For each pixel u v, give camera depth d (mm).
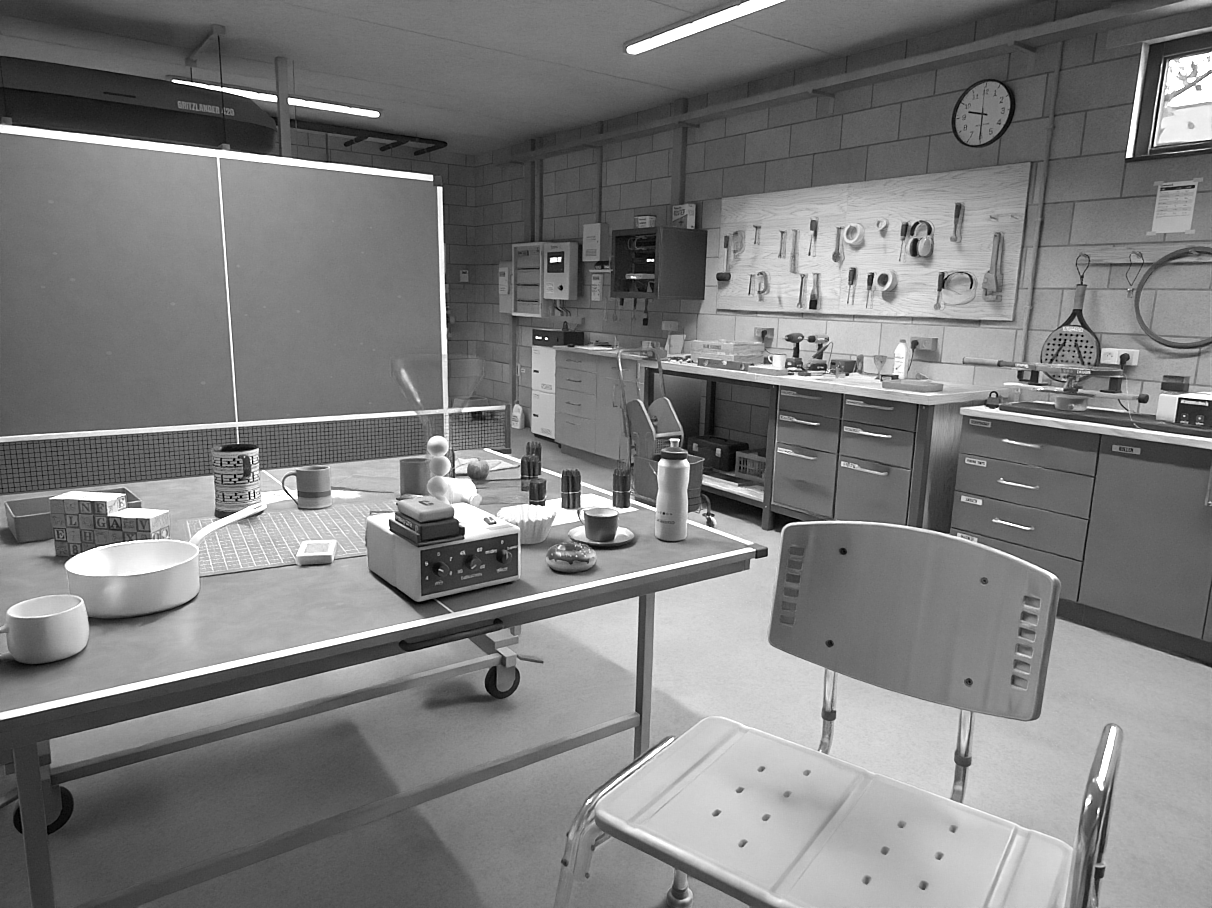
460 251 8653
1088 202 3784
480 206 8564
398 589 1534
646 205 6365
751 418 5657
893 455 4001
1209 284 3434
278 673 1276
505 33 4527
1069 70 3800
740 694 2761
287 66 5329
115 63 5381
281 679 1281
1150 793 2263
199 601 1451
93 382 2483
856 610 1524
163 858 1902
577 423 6529
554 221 7445
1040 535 3524
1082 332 3787
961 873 1190
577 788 2211
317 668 1312
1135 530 3219
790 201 5178
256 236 2694
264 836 1986
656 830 1266
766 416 5541
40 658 1192
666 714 2616
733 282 5650
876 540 1508
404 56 5025
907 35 4383
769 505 4699
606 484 5786
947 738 2518
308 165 2759
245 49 4975
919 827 1292
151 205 2509
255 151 4942
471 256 8735
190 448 2664
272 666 1239
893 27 4262
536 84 5606
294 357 2816
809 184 5070
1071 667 3040
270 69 5414
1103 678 2957
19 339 2364
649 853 1247
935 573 1449
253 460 1964
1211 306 3435
